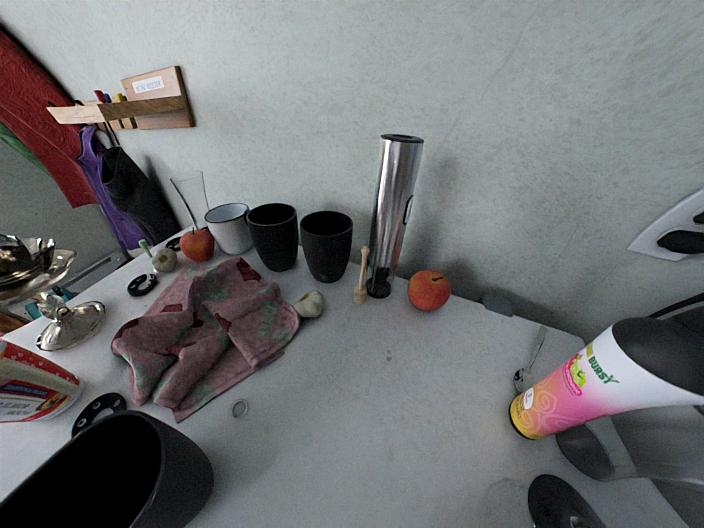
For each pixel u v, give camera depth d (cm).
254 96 40.8
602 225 28.1
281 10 29.1
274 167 49.8
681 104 19.0
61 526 11.2
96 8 41.6
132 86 49.9
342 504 17.3
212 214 42.9
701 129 19.4
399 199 25.6
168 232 83.3
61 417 20.1
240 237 42.2
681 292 27.5
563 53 20.0
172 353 25.2
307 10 27.9
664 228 24.1
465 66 25.4
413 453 20.7
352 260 57.1
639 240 26.1
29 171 98.4
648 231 25.0
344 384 26.4
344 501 17.5
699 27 17.2
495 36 21.8
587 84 20.5
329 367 28.0
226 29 33.9
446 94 28.6
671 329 10.6
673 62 18.1
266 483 18.3
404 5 23.5
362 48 29.0
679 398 10.4
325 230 39.9
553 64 20.9
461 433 22.0
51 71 63.7
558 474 18.0
